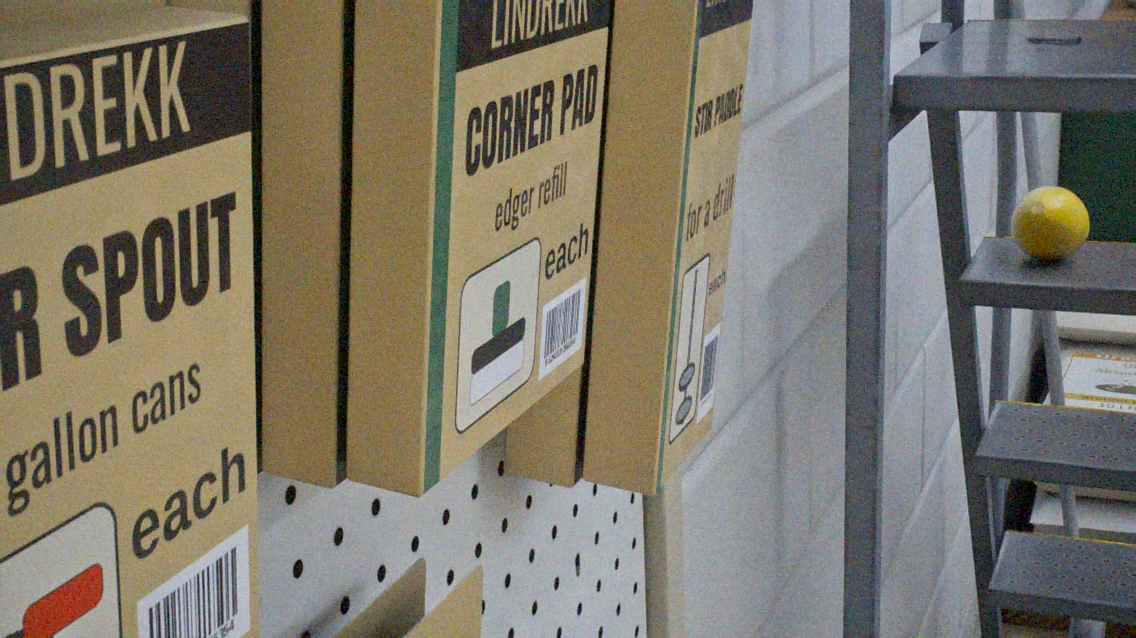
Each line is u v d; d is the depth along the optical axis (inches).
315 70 13.87
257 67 14.28
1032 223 59.39
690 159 21.26
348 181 14.29
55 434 9.80
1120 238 141.71
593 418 22.61
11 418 9.38
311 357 14.79
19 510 9.60
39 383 9.57
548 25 15.59
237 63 11.01
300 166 14.22
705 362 24.00
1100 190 141.19
